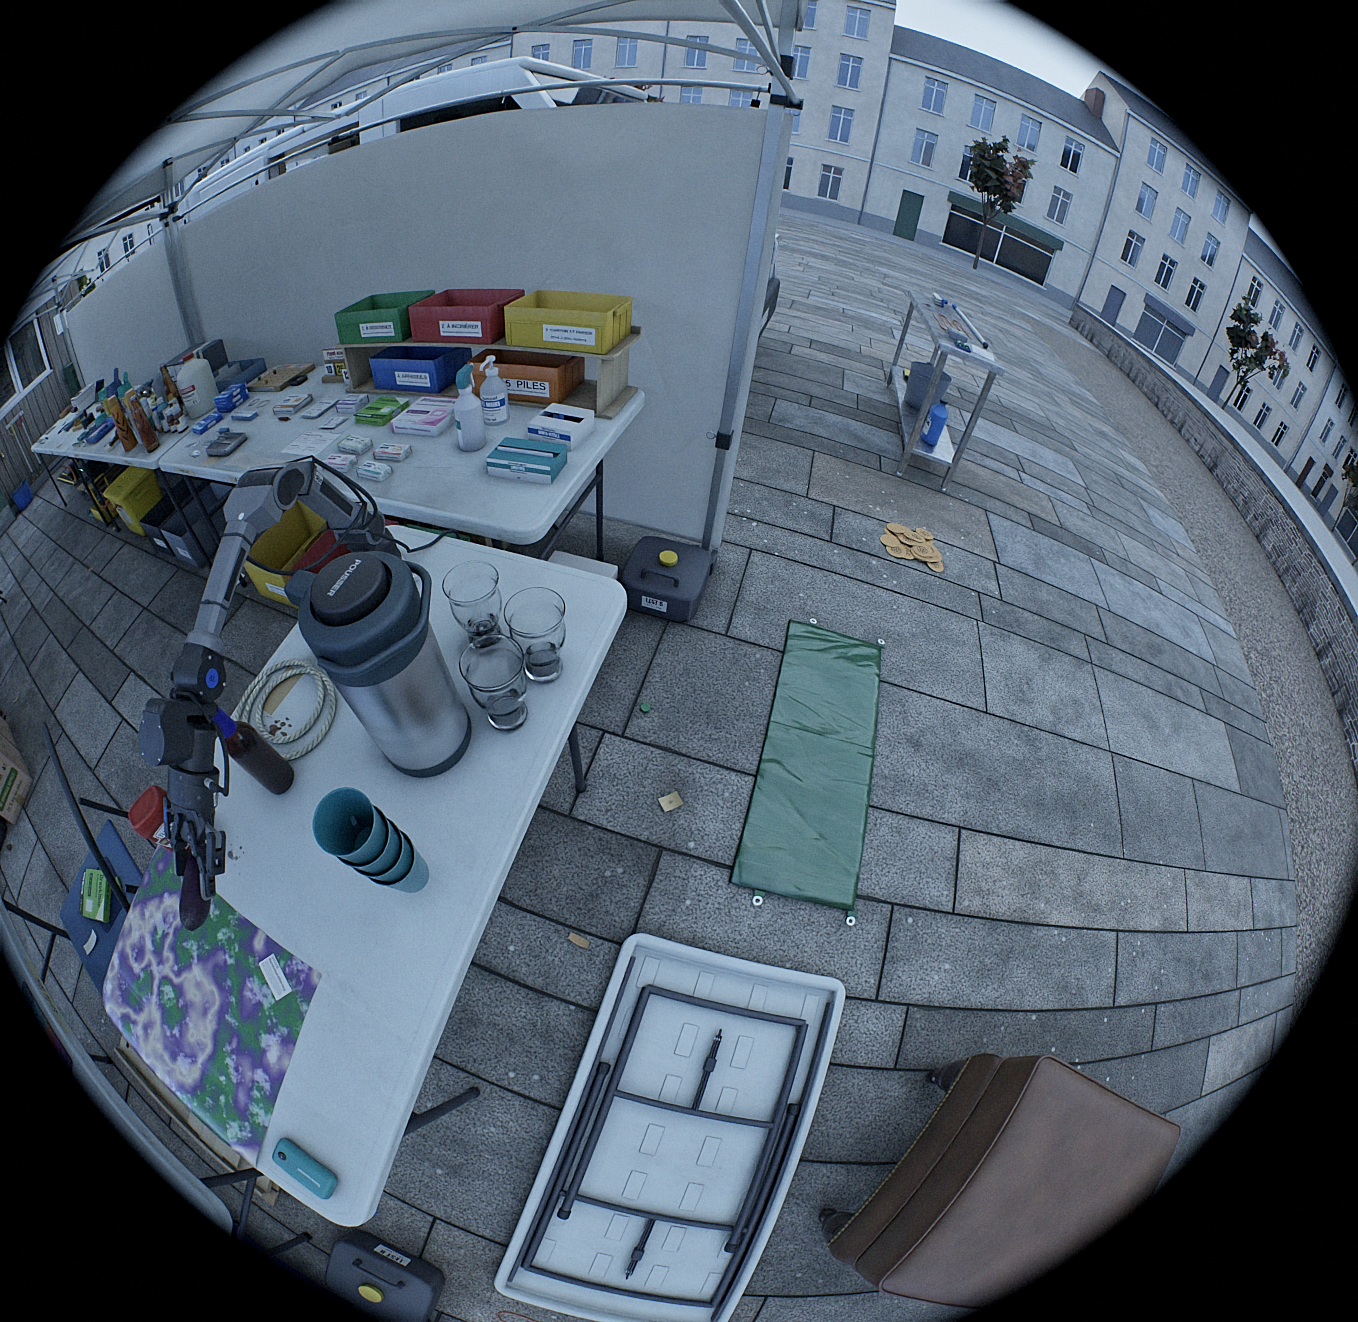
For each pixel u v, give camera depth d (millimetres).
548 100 1472
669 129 939
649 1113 945
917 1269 357
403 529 1051
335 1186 311
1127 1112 483
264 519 536
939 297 2776
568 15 614
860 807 1518
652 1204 772
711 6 578
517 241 1295
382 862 469
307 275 1455
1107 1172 383
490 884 642
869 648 1906
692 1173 838
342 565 506
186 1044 374
